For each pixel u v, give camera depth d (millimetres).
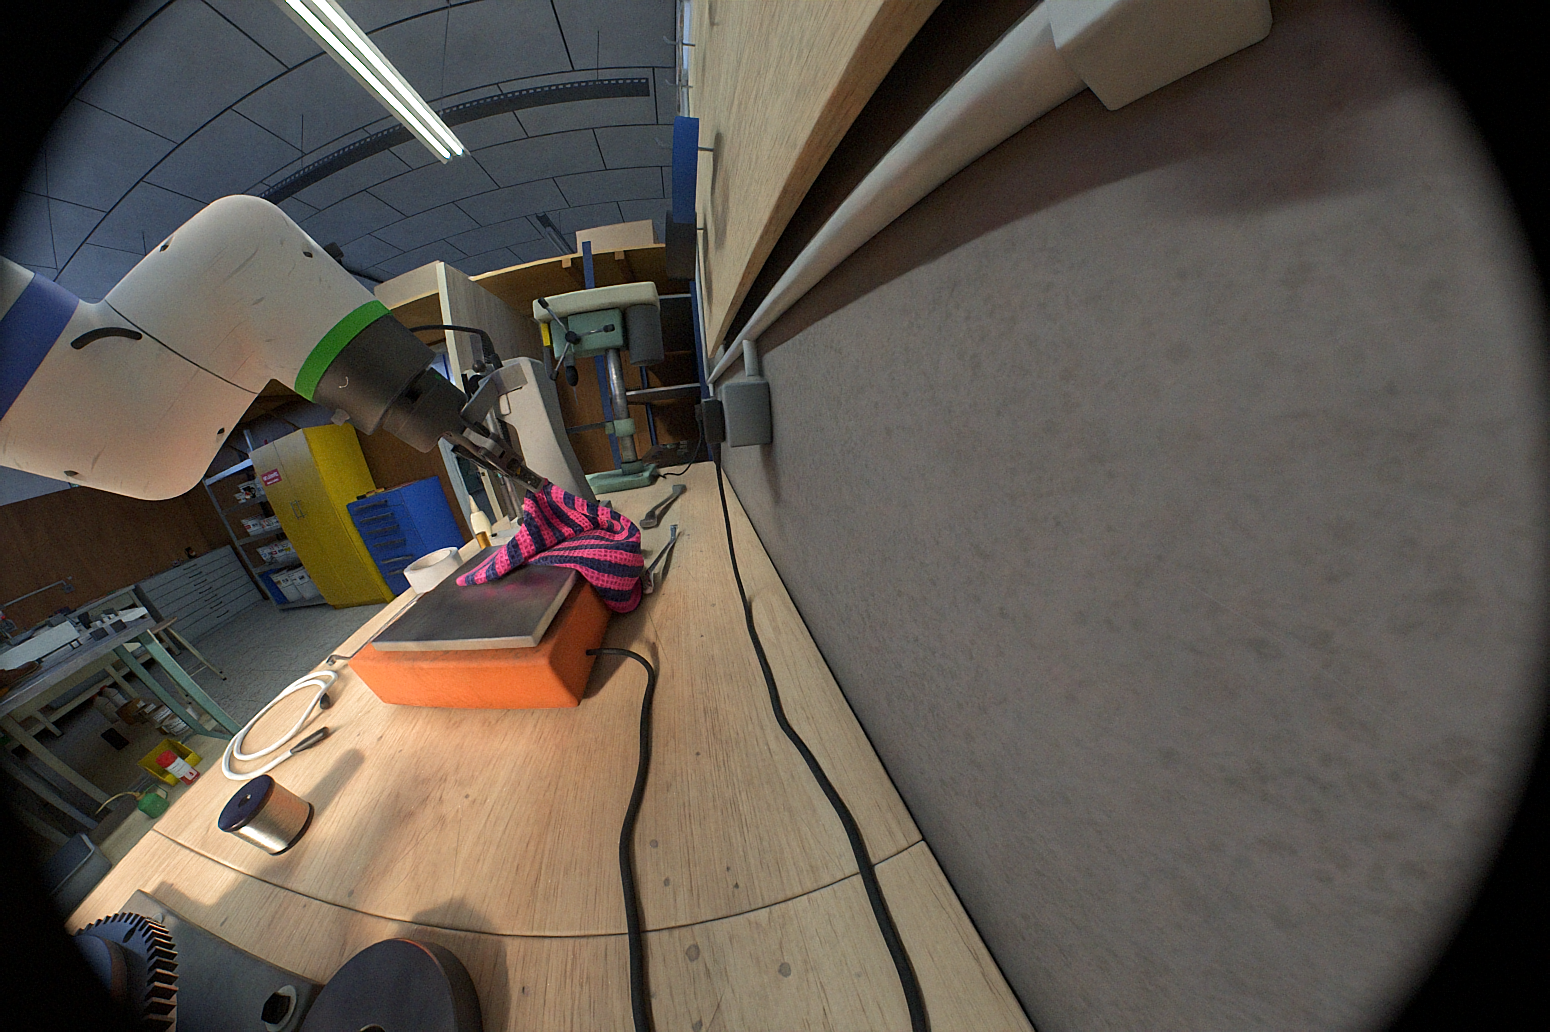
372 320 110
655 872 103
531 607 204
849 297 129
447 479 1832
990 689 82
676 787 152
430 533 1659
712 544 492
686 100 562
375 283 1992
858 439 152
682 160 178
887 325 108
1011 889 56
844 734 184
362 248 1402
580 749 172
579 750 171
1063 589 58
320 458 1061
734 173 156
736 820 133
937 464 100
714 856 113
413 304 925
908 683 133
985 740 82
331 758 98
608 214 2687
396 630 160
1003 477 73
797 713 205
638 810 136
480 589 227
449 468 1801
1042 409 57
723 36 100
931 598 113
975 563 88
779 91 69
